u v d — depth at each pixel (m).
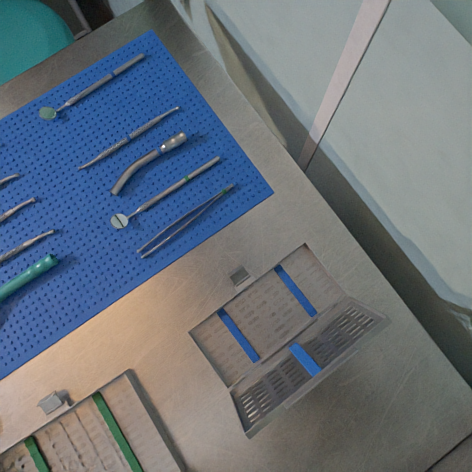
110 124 0.537
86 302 0.491
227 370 0.478
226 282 0.499
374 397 0.472
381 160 0.452
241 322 0.489
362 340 0.392
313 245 0.508
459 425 0.466
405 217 0.483
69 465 0.457
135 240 0.506
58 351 0.482
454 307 0.514
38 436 0.463
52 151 0.530
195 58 0.560
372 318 0.420
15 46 0.877
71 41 0.898
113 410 0.466
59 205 0.514
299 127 0.598
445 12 0.260
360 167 0.506
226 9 0.571
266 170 0.528
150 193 0.517
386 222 0.537
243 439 0.463
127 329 0.487
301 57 0.469
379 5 0.312
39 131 0.535
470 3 0.242
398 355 0.482
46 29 0.887
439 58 0.296
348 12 0.352
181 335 0.486
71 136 0.534
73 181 0.521
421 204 0.435
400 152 0.411
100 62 0.556
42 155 0.527
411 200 0.448
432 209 0.423
